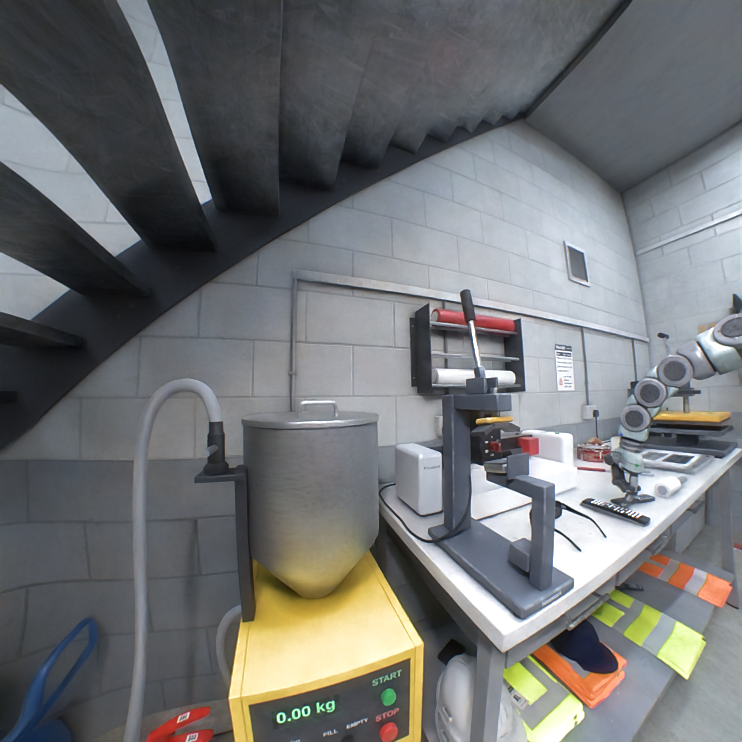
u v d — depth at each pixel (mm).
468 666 651
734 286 1491
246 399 898
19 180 309
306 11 449
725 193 1502
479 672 394
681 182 1737
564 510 703
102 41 268
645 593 1012
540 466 902
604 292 1851
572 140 1791
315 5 440
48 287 672
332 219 1066
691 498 653
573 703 607
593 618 950
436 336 1208
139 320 774
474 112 1286
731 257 1496
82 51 275
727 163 1488
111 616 664
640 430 557
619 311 1929
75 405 692
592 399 1659
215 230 881
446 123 1215
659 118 1457
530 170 1630
